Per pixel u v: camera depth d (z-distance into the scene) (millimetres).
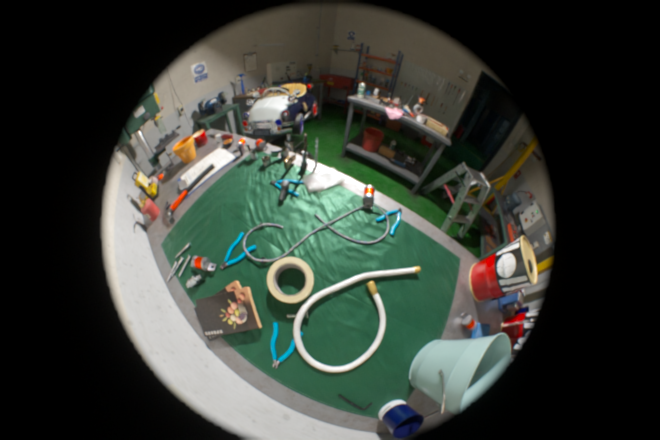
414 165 1813
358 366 280
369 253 436
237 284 345
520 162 859
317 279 390
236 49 792
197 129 1251
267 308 340
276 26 794
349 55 1940
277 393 221
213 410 75
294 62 1524
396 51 1439
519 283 185
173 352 131
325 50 1835
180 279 328
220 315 283
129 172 410
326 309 354
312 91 2607
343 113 2931
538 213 570
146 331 104
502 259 268
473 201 1140
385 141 2403
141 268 222
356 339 319
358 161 1990
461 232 1457
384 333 327
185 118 992
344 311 354
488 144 3376
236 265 383
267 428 97
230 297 310
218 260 382
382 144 1998
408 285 395
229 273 369
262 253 409
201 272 355
